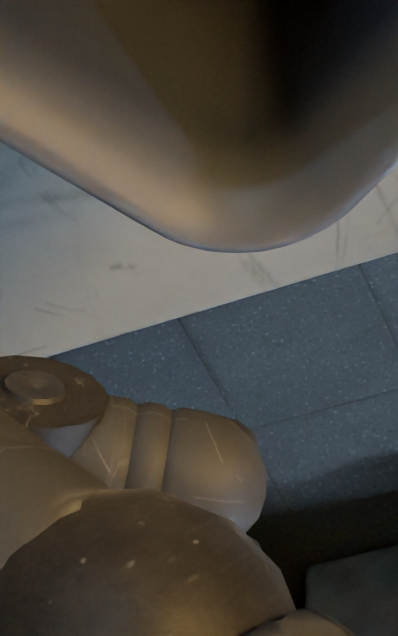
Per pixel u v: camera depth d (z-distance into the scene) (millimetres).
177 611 86
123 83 358
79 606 86
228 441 144
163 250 536
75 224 531
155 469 141
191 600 87
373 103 338
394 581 1764
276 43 387
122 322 559
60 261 542
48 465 95
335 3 363
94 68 354
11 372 147
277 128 361
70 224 531
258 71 382
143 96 359
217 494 142
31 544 90
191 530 91
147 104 359
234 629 87
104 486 99
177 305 552
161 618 86
